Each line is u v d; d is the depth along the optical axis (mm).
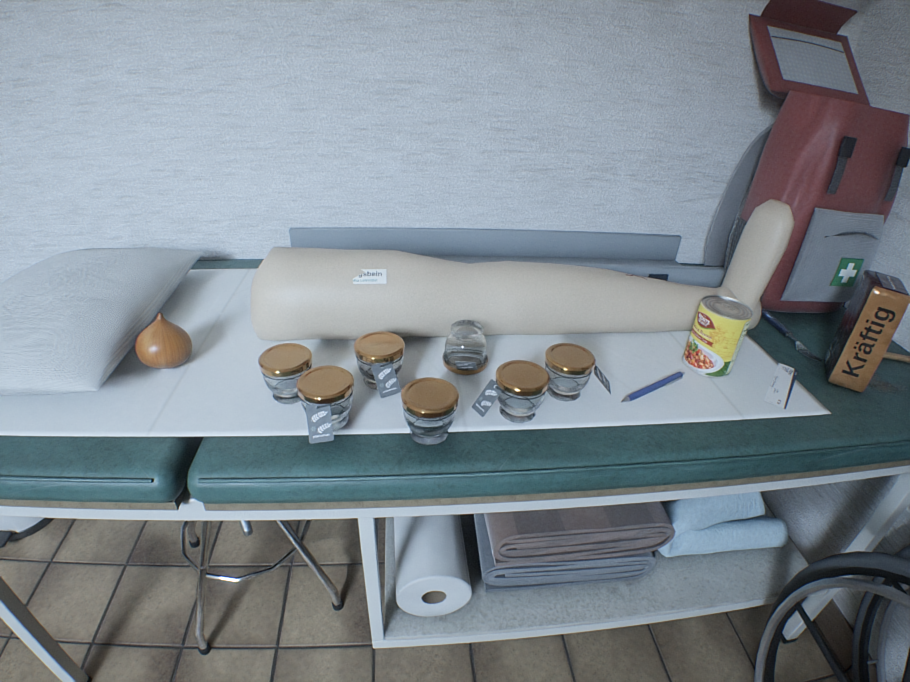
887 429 624
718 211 1010
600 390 676
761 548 948
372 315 692
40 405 585
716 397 673
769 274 753
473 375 693
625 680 940
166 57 818
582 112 946
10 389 550
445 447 570
